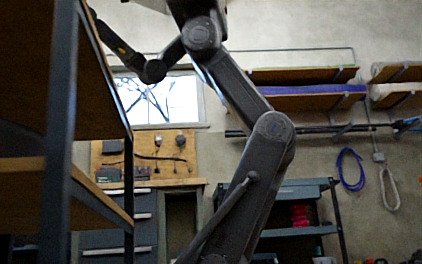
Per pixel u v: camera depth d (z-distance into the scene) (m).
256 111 1.068
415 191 3.125
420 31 3.662
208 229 0.925
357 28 3.633
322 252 2.890
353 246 2.948
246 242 0.930
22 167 0.587
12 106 1.195
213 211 2.978
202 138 3.175
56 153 0.598
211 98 3.301
